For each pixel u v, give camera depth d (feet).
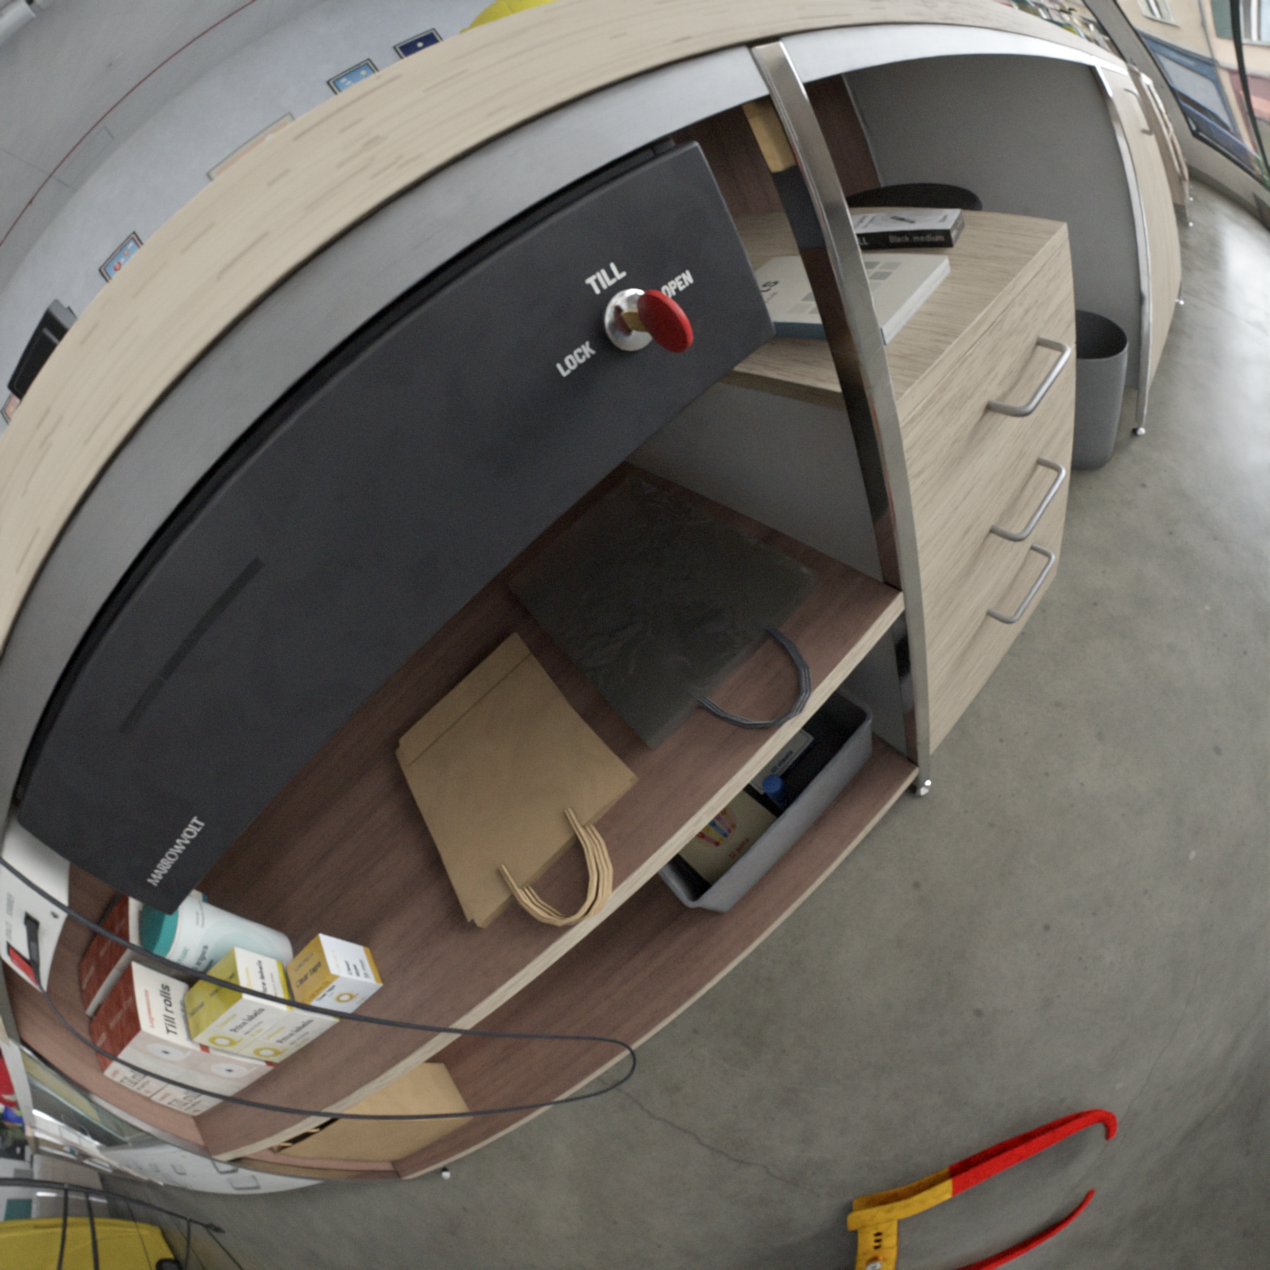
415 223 0.470
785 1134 1.763
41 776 0.407
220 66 7.606
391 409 0.539
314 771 2.061
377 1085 1.121
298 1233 1.428
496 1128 1.899
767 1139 1.775
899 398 1.117
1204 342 3.046
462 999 1.199
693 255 0.647
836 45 0.581
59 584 0.388
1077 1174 0.707
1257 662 1.795
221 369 0.428
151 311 0.330
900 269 1.381
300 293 0.441
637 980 2.202
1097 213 2.154
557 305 0.587
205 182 10.228
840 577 1.514
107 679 0.450
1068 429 1.909
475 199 0.489
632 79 0.494
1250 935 1.007
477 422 0.600
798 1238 1.282
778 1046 2.080
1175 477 2.693
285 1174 1.191
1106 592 2.610
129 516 0.423
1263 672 1.739
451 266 0.551
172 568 0.464
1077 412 2.814
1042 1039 1.518
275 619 0.556
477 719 1.769
